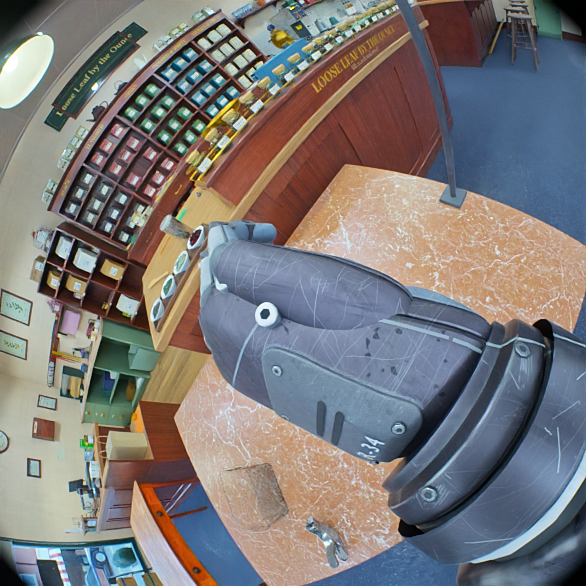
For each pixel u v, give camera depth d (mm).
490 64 1062
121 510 1059
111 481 873
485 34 896
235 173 605
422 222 496
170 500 1434
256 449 551
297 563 336
